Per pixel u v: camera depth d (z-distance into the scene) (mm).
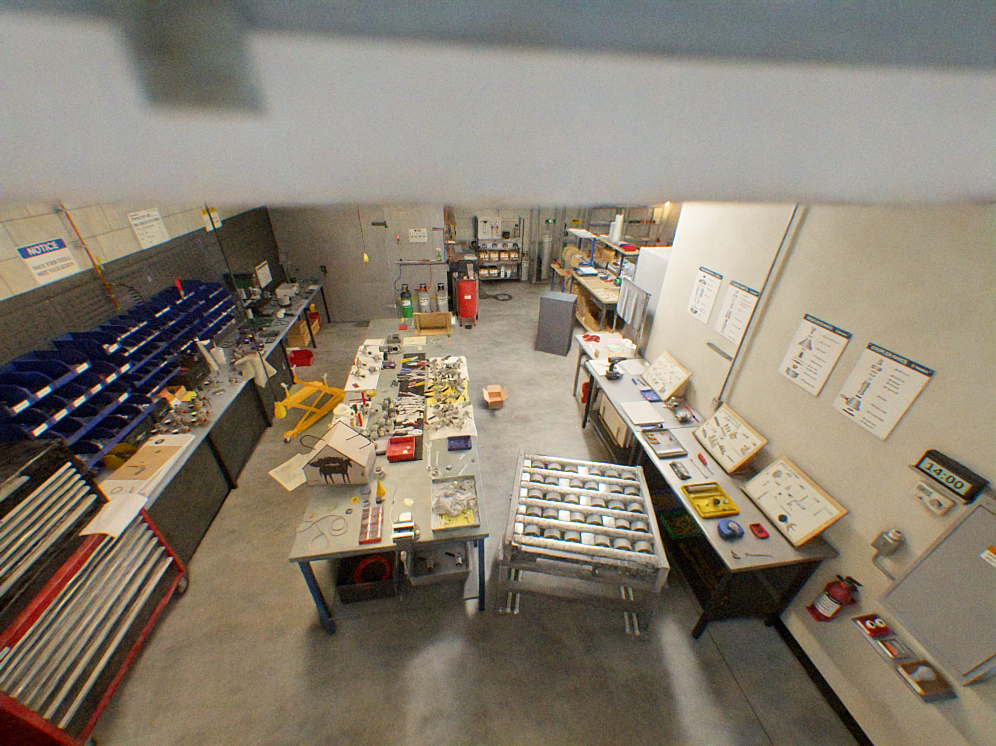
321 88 96
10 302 2405
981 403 1612
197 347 3748
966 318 1641
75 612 2033
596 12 92
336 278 6675
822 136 121
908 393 1854
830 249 2176
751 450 2696
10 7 81
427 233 6601
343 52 92
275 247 6276
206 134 98
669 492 3415
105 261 3089
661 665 2508
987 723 1671
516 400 5057
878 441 1997
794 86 111
